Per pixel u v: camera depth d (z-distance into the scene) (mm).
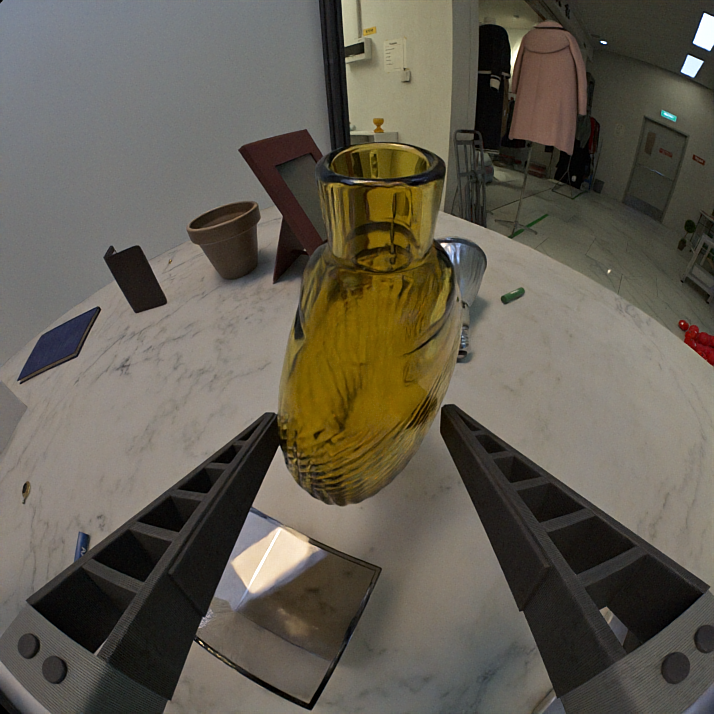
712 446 159
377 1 1137
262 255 454
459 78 1355
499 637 112
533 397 240
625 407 218
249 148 231
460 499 185
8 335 312
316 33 401
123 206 409
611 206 3569
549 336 293
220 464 63
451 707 81
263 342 306
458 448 77
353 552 164
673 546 114
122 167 361
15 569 91
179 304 374
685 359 250
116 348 317
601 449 194
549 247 2096
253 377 273
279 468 208
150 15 180
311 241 301
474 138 1908
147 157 386
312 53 437
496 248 443
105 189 361
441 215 548
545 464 195
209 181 511
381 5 1153
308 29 384
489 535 51
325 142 629
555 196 3425
